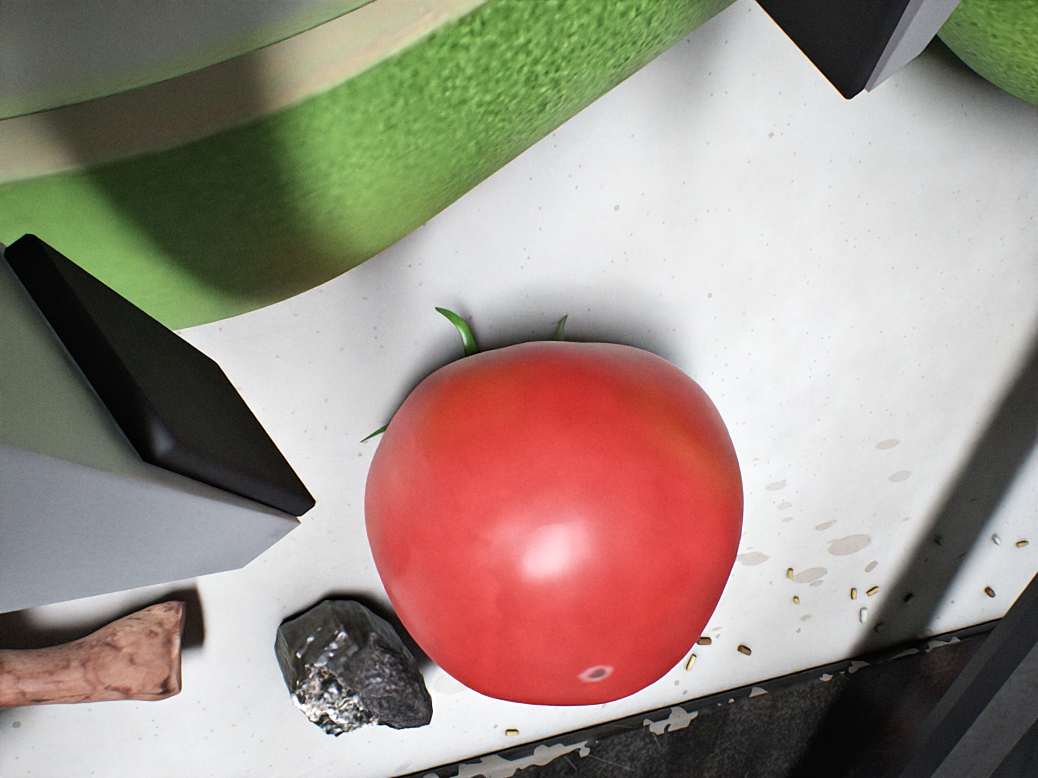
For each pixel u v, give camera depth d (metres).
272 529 0.084
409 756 0.252
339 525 0.217
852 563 0.291
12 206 0.101
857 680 0.306
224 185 0.104
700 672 0.284
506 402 0.165
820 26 0.090
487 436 0.162
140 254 0.108
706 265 0.229
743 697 0.289
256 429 0.087
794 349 0.250
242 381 0.195
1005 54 0.179
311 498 0.088
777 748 0.303
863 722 0.316
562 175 0.205
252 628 0.219
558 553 0.155
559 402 0.164
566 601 0.157
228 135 0.100
